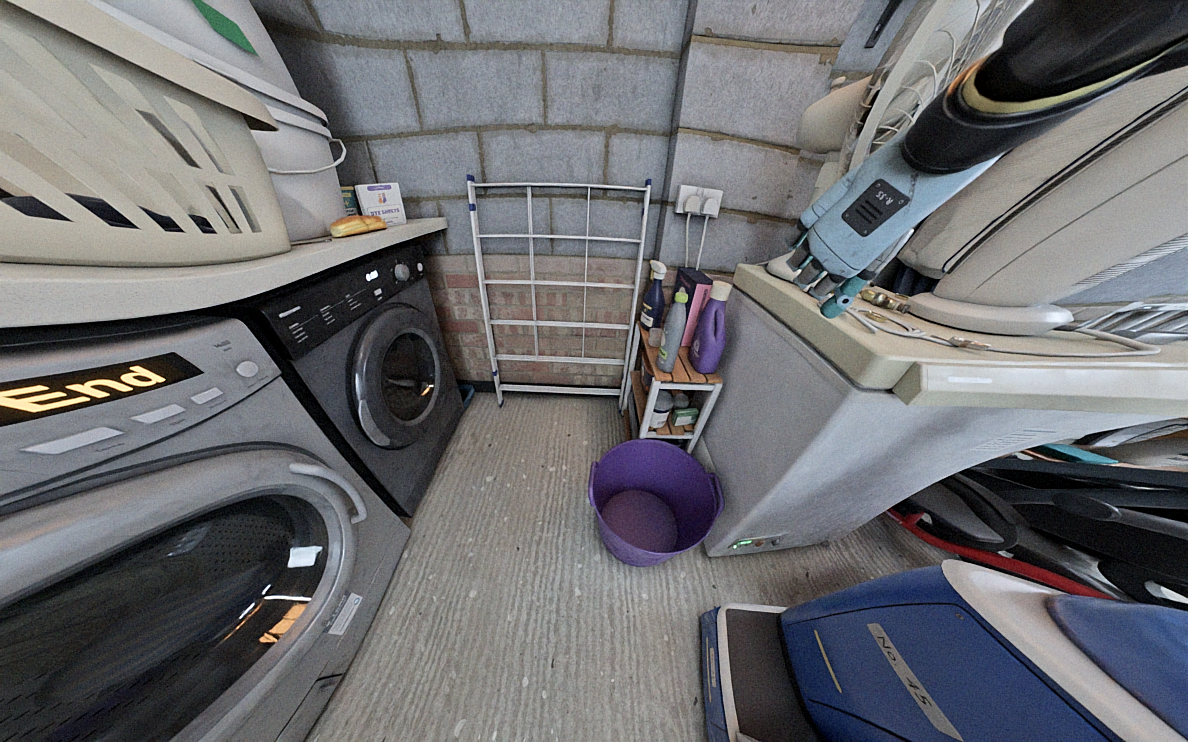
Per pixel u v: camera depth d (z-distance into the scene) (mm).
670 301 1050
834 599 404
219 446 327
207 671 365
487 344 1302
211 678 354
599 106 740
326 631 475
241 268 341
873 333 375
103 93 287
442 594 700
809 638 423
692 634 643
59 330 274
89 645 363
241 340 343
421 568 753
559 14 602
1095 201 344
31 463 238
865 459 467
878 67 334
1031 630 243
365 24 617
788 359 518
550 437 1253
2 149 371
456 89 702
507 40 633
